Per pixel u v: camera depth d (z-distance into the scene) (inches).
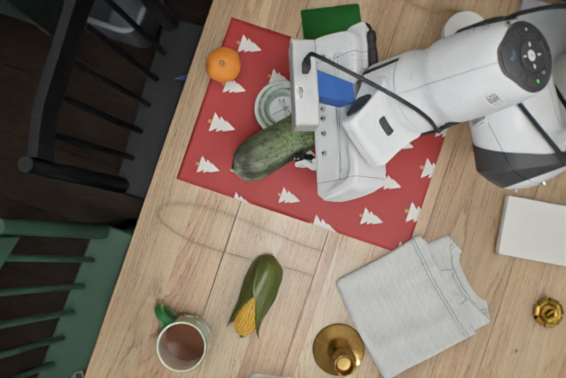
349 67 30.65
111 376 45.74
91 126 75.95
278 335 45.79
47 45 76.25
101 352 45.80
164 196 46.11
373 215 46.02
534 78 24.64
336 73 31.40
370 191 30.89
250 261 45.96
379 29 46.42
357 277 45.27
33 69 76.17
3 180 75.79
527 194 46.04
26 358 75.16
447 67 25.44
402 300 45.48
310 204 46.05
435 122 27.56
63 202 75.69
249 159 32.55
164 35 58.17
